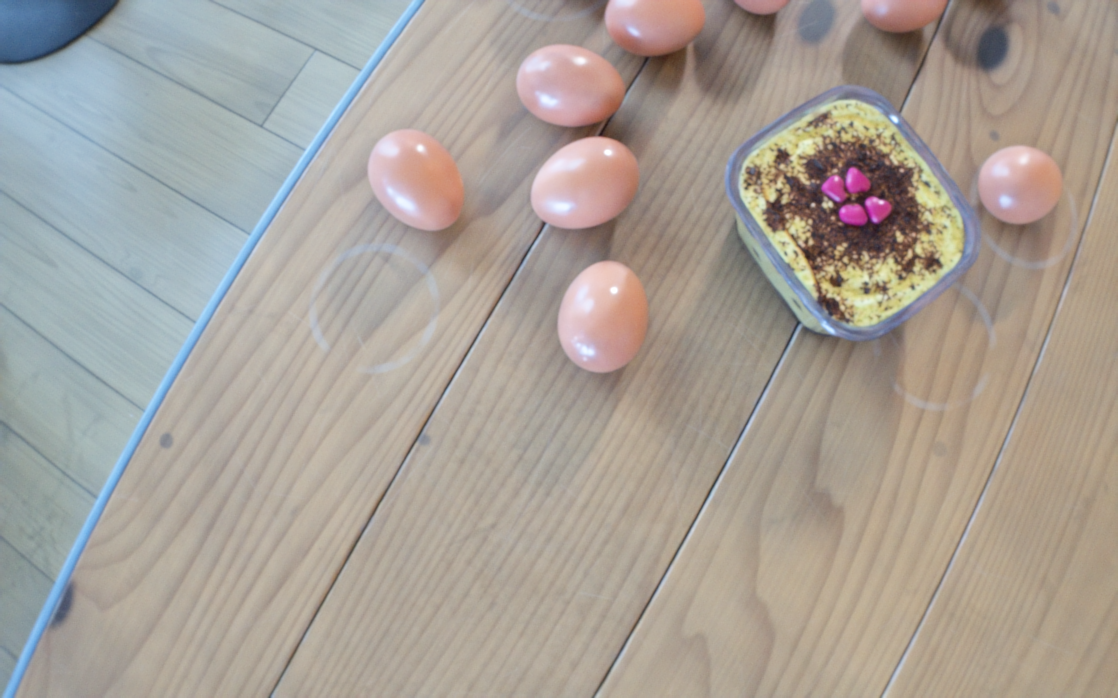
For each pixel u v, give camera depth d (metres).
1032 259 0.490
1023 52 0.519
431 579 0.453
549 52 0.469
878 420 0.471
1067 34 0.523
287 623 0.447
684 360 0.477
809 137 0.445
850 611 0.450
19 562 1.458
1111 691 0.438
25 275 1.571
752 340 0.479
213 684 0.439
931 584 0.453
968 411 0.472
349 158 0.499
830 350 0.478
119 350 1.542
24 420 1.513
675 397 0.473
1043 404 0.473
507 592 0.452
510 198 0.494
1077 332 0.481
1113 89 0.516
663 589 0.453
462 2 0.520
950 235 0.434
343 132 0.502
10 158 1.622
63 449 1.503
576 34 0.515
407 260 0.487
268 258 0.486
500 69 0.510
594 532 0.458
